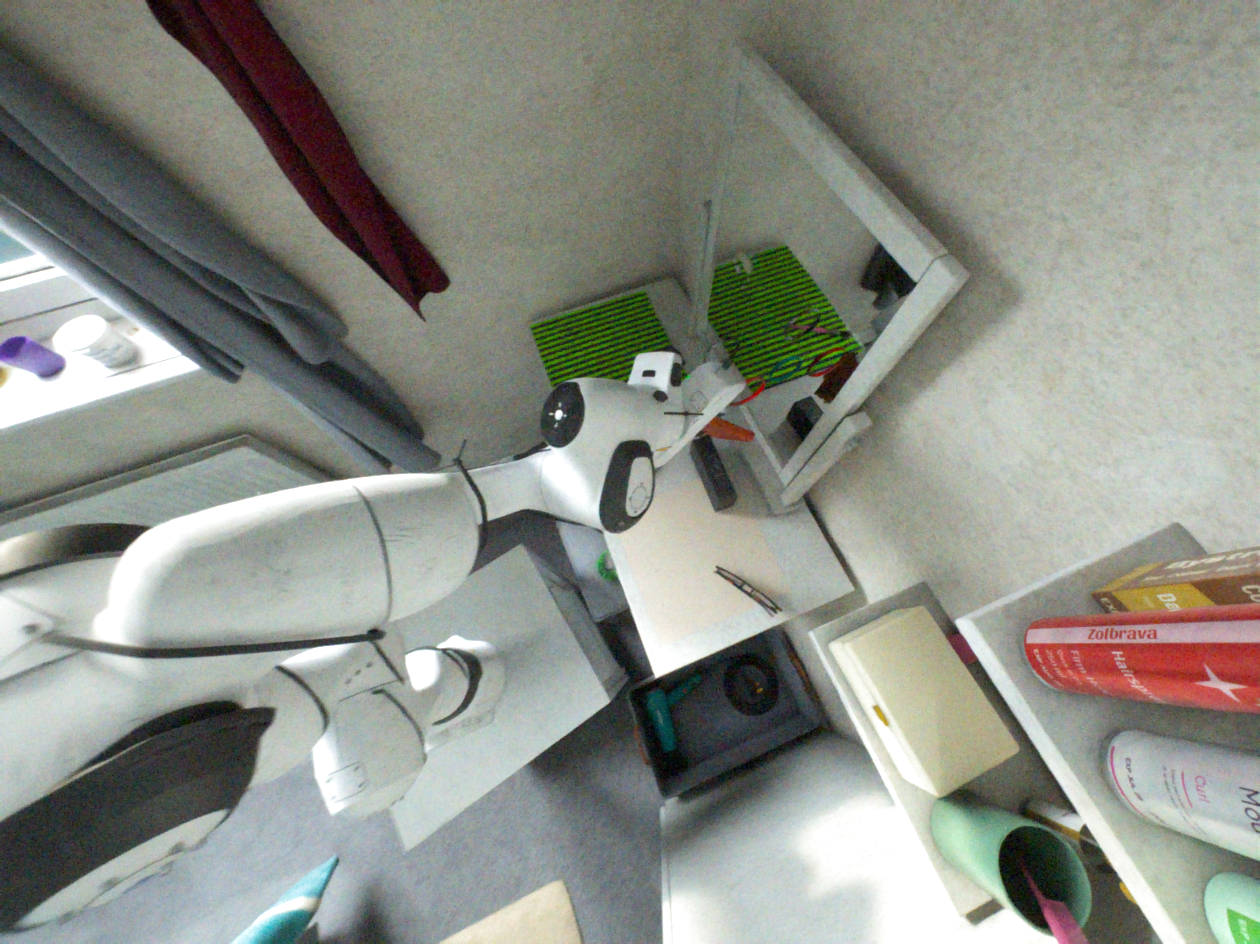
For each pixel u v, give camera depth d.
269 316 0.731
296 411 1.081
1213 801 0.212
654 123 0.804
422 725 0.536
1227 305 0.264
